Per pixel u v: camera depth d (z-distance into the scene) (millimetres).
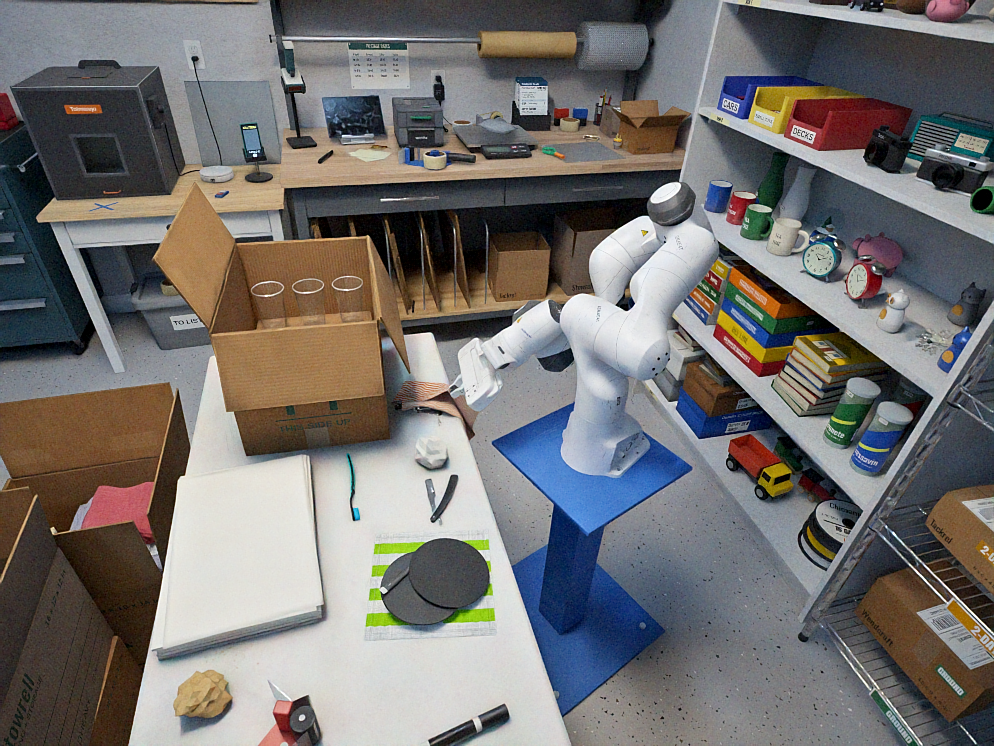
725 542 2058
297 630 961
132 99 2230
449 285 3056
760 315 1916
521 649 949
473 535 1127
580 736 1533
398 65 2799
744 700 1623
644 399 2698
